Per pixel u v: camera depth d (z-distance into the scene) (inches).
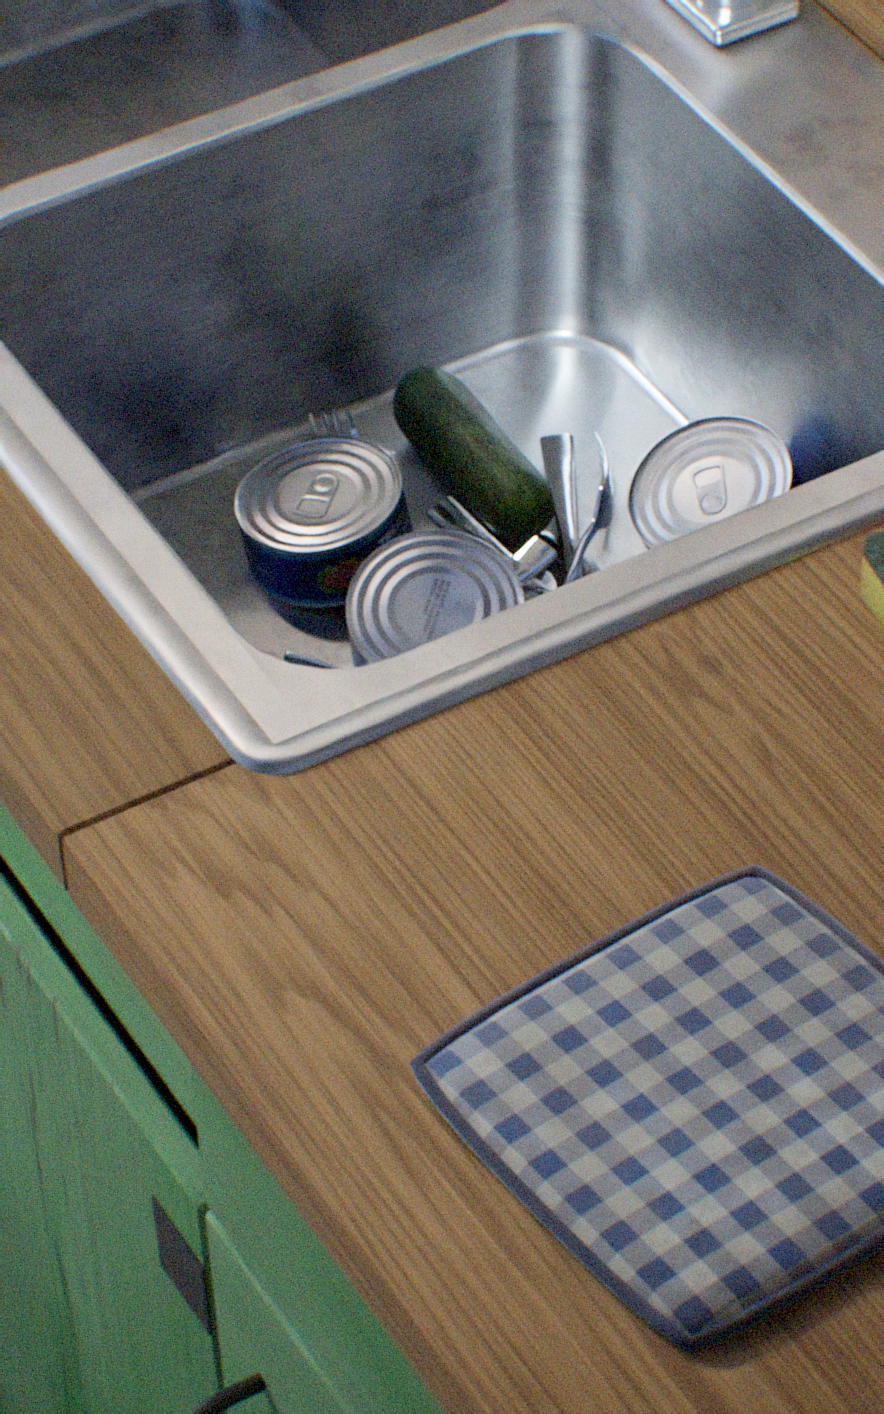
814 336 81.27
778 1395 60.48
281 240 84.07
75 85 95.87
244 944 66.94
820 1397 60.44
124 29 97.37
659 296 86.26
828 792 69.03
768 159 80.97
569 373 88.25
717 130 81.87
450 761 69.74
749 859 68.00
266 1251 70.98
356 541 82.12
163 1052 74.81
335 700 70.69
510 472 83.75
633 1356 61.03
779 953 65.99
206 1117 71.05
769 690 70.75
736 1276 61.52
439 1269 62.24
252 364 85.55
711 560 72.91
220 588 83.80
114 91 95.67
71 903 76.42
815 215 79.82
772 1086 64.03
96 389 83.79
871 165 80.76
